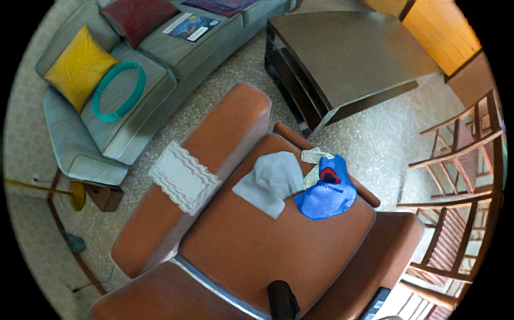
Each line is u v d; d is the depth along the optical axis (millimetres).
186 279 456
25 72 347
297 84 1007
